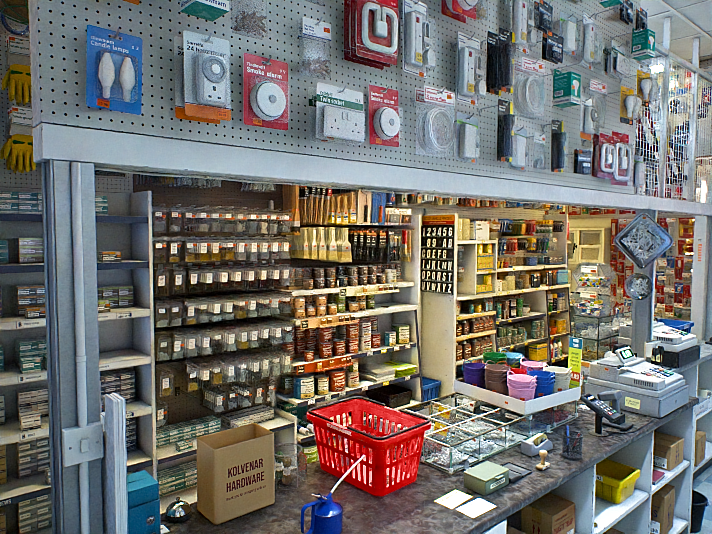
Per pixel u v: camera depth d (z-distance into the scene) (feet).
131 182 11.020
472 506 6.141
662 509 9.812
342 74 5.806
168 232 11.572
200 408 12.250
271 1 5.194
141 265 10.245
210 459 5.760
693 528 10.742
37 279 9.998
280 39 5.280
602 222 24.542
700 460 13.122
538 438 7.717
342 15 5.768
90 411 4.297
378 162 6.213
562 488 8.035
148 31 4.452
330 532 5.501
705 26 12.578
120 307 10.525
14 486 9.402
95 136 4.225
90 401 4.293
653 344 11.313
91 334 4.275
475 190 7.428
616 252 24.056
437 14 6.751
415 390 15.534
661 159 12.222
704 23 12.400
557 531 7.430
